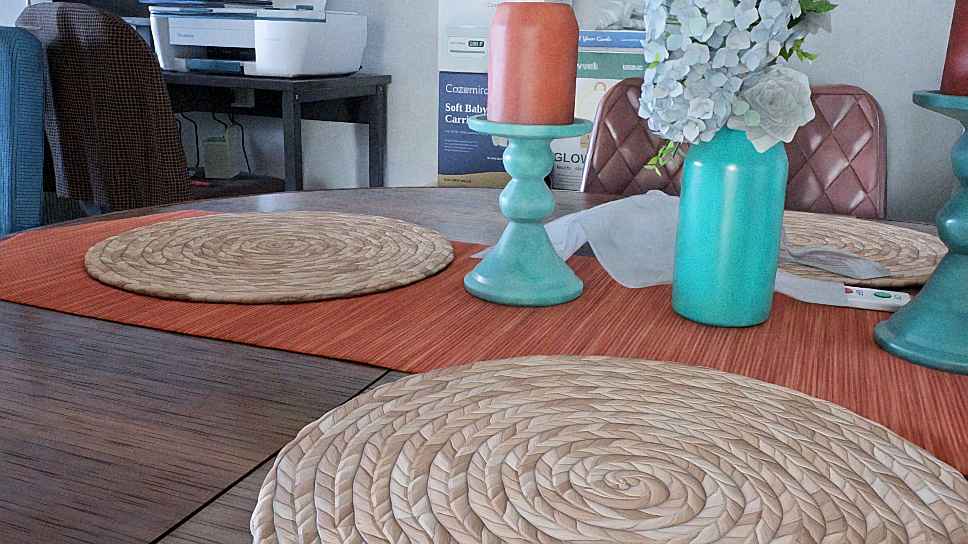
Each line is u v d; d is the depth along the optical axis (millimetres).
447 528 385
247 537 387
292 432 487
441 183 2105
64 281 755
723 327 684
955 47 586
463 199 1186
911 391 569
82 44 1846
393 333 646
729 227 657
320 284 744
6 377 552
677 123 553
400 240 908
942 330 612
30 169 1865
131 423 493
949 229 612
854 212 1217
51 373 560
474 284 743
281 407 519
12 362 577
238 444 472
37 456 454
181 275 759
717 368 599
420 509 400
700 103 543
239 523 398
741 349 637
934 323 617
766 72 572
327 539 375
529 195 726
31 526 391
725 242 661
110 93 1833
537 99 689
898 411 537
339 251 856
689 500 414
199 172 2332
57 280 758
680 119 550
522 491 418
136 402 521
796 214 1110
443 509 400
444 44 2018
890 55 1884
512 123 698
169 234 905
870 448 471
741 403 524
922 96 595
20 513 401
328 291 724
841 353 634
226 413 509
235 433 484
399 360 594
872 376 592
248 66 1988
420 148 2351
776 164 651
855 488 429
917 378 591
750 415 507
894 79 1892
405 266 808
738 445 470
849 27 1900
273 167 2542
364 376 569
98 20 1803
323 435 470
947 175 1899
